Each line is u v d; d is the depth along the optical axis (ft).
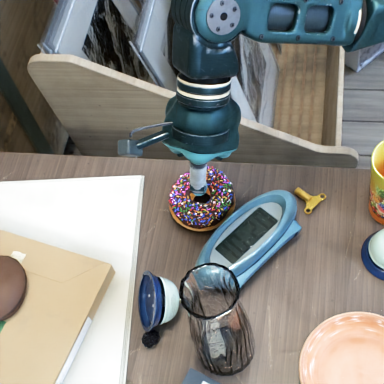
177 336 2.904
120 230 3.212
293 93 4.982
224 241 2.966
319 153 3.968
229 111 2.326
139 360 2.868
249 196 3.246
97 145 4.256
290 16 2.226
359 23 2.311
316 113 4.864
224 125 2.322
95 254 3.158
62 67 3.613
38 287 3.006
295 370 2.753
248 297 2.958
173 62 2.262
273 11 2.191
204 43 2.120
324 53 5.173
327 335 2.774
